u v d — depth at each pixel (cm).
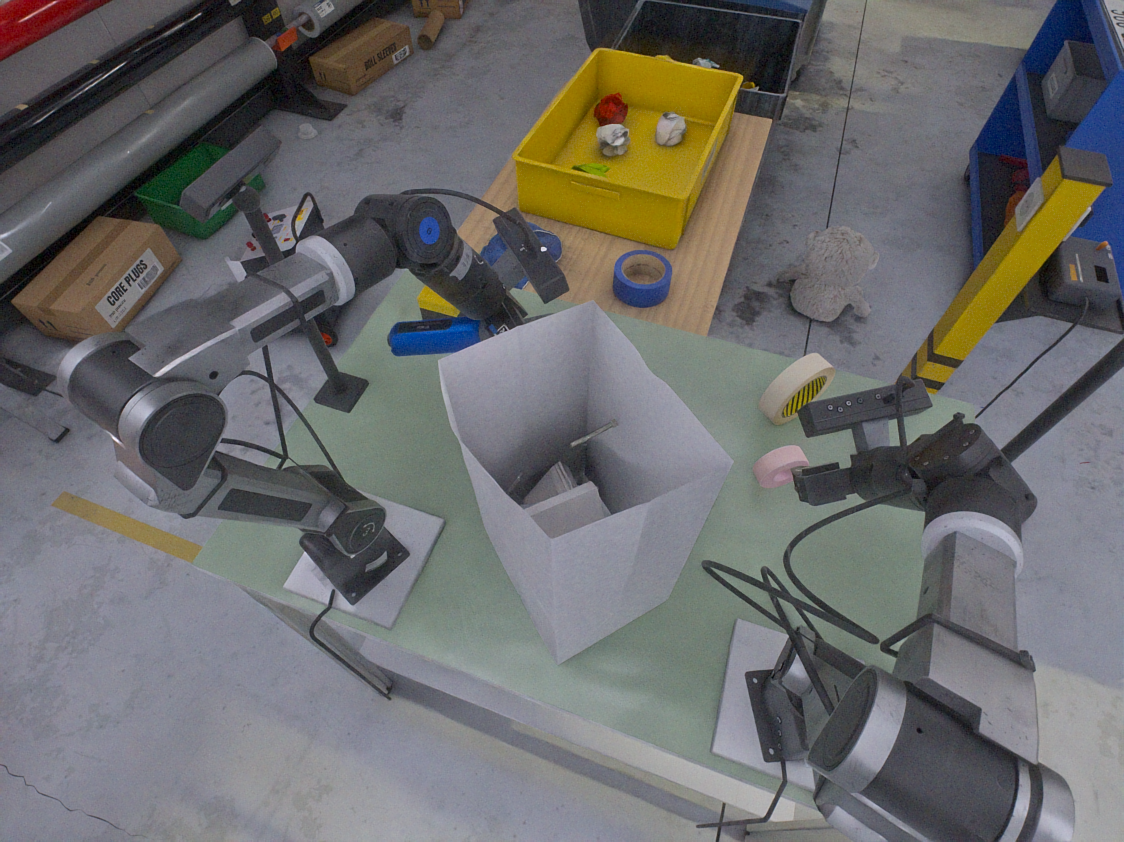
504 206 132.1
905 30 356.1
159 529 174.0
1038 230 131.6
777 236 248.5
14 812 134.7
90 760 140.7
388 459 86.9
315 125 295.9
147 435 38.2
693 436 51.6
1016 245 135.7
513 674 70.4
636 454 64.7
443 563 78.1
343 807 135.6
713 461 50.3
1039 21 364.1
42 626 158.2
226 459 52.3
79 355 40.4
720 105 145.9
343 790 137.5
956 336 159.5
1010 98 242.1
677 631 73.2
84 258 215.4
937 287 231.6
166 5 239.7
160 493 43.5
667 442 56.7
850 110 304.6
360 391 92.6
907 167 276.6
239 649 155.1
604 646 72.2
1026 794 27.7
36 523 175.0
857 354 212.3
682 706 68.4
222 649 155.1
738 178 138.1
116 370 39.8
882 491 55.5
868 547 79.4
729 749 64.9
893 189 267.0
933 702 32.6
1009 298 146.1
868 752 29.0
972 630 33.7
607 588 58.7
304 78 318.5
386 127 294.9
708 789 118.4
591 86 149.3
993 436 192.7
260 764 140.4
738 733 65.7
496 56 336.3
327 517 60.8
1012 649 33.2
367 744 142.9
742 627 72.2
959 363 165.7
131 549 170.6
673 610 74.6
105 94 207.7
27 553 169.8
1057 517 176.6
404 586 75.0
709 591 76.0
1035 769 28.9
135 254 218.0
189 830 133.0
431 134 291.4
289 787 137.8
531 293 106.3
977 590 36.3
